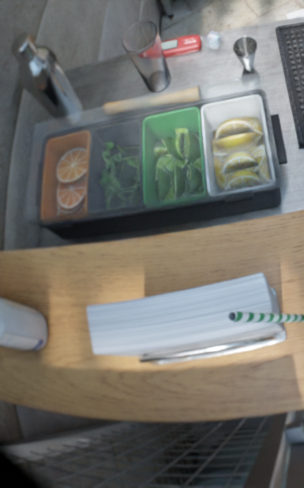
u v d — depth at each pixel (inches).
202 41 31.12
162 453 30.09
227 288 10.20
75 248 15.35
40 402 11.51
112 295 14.48
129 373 12.91
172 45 29.90
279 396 12.86
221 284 10.25
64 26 33.34
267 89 28.89
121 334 9.37
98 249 15.41
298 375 13.29
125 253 15.41
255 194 21.84
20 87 24.36
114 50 48.94
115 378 12.73
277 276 15.19
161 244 15.68
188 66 29.94
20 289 14.08
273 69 29.74
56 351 12.92
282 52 29.95
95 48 41.81
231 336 10.10
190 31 78.79
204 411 12.41
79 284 14.57
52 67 22.74
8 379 11.70
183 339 9.46
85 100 28.55
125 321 9.57
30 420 14.74
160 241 15.75
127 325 9.52
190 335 9.52
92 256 15.24
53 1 30.81
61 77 24.13
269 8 81.58
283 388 13.02
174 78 29.41
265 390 12.96
